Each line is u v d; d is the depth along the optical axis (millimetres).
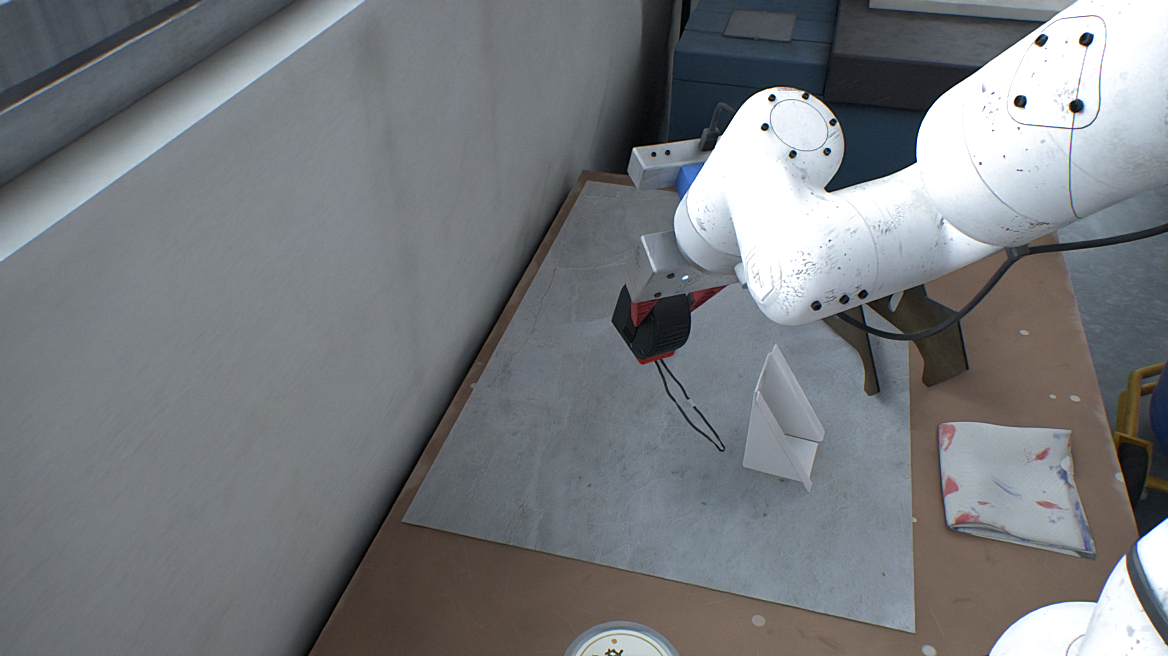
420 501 924
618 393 1055
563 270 1253
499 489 938
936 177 447
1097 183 392
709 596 839
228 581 685
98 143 540
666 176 724
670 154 723
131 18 580
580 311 1179
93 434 522
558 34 1298
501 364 1094
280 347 702
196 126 565
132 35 579
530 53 1187
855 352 1117
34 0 509
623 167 1932
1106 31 357
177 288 572
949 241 590
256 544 716
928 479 955
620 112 1808
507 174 1175
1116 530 905
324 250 744
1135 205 3021
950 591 846
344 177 757
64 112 530
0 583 475
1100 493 943
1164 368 2028
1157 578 343
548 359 1102
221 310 620
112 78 562
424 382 1009
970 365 1102
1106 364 2380
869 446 991
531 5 1159
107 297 515
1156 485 1958
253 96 617
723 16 1668
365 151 785
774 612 826
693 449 985
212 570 662
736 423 1017
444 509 916
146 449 569
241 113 607
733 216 613
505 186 1175
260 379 682
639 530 897
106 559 550
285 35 680
